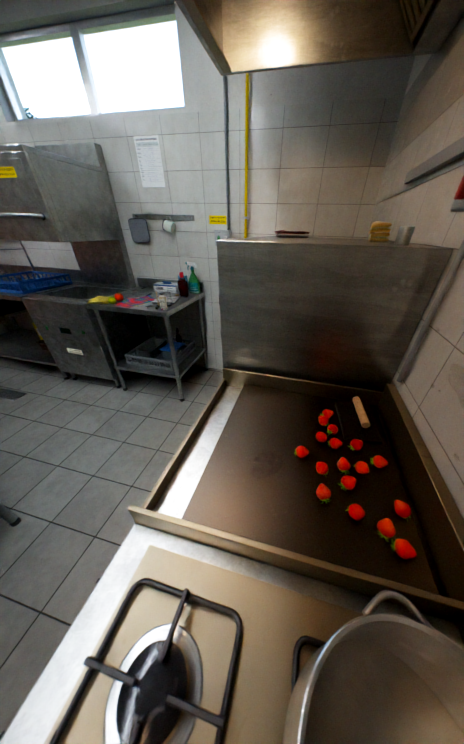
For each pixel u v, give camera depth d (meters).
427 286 0.672
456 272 0.592
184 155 1.684
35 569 1.103
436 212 0.741
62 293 2.215
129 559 0.457
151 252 2.139
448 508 0.460
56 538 1.213
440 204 0.724
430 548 0.481
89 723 0.305
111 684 0.332
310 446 0.708
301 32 0.966
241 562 0.457
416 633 0.267
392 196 1.227
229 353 0.970
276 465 0.648
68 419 1.954
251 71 1.063
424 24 0.888
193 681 0.334
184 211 1.886
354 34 0.938
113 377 2.205
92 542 1.202
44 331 2.074
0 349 2.578
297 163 1.561
